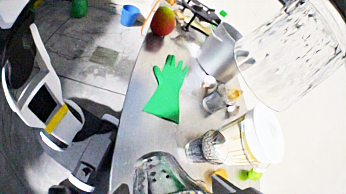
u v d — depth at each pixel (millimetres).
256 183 416
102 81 1164
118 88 1224
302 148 335
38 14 899
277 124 359
